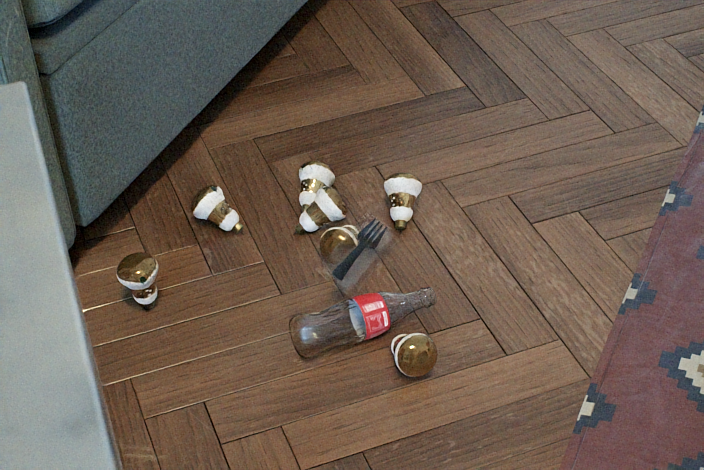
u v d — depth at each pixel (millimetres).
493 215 1565
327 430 1287
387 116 1761
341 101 1799
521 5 2005
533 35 1925
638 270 1464
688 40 1890
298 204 1604
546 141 1691
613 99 1767
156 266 1406
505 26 1953
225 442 1282
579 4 1998
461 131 1721
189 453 1271
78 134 1411
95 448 392
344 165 1670
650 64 1839
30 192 505
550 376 1334
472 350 1372
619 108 1747
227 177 1660
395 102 1790
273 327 1418
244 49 1744
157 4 1502
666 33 1910
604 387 1313
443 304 1435
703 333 1367
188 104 1632
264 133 1742
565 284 1453
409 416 1297
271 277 1489
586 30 1930
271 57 1911
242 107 1799
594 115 1737
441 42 1922
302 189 1583
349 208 1593
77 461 388
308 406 1316
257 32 1769
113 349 1402
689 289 1427
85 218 1471
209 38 1643
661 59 1848
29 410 406
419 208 1584
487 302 1434
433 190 1614
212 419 1308
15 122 548
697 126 1699
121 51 1452
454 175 1638
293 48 1931
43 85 1352
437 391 1324
